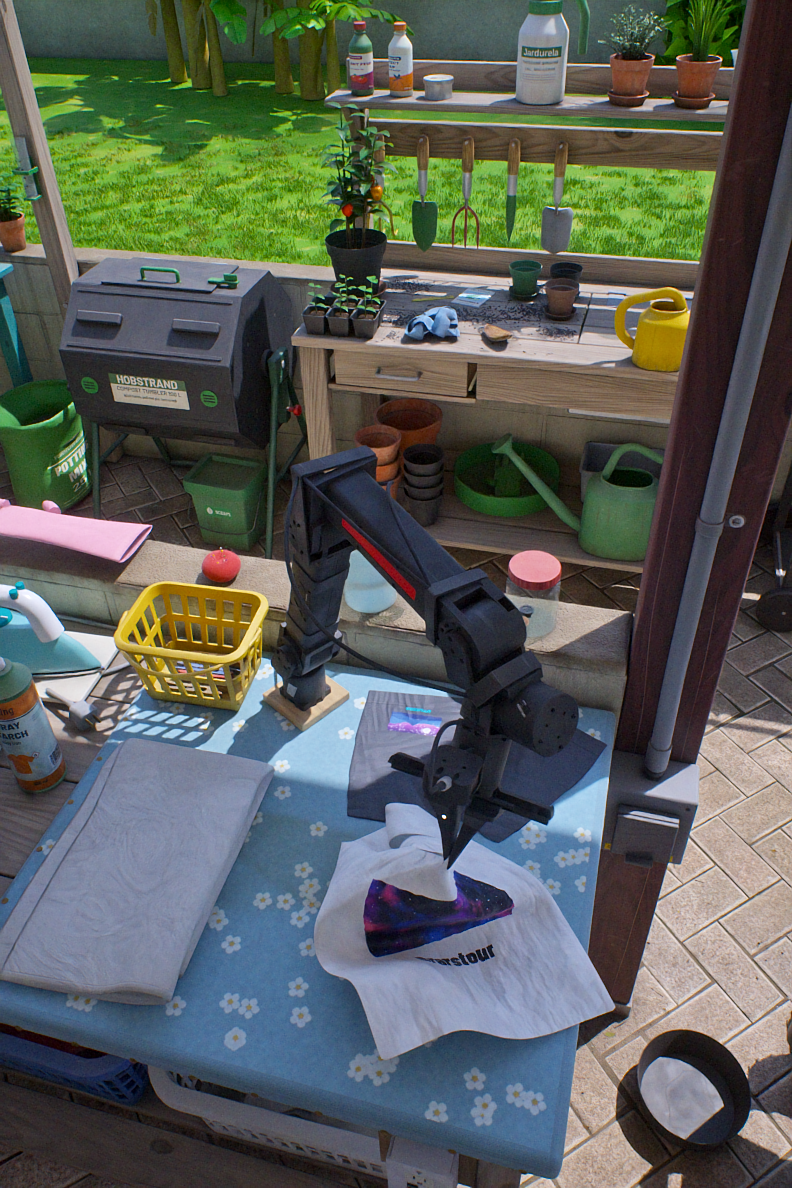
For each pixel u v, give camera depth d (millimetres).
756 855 2121
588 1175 1628
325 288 2915
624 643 1297
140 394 2681
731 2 6868
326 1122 1410
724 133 908
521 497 2782
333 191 2390
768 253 869
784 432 1004
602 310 2490
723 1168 1631
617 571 2934
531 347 2325
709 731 2419
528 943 1033
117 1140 1535
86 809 1182
